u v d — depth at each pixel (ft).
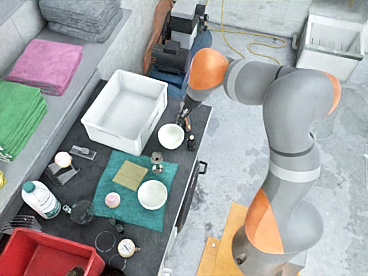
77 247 3.386
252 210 3.042
